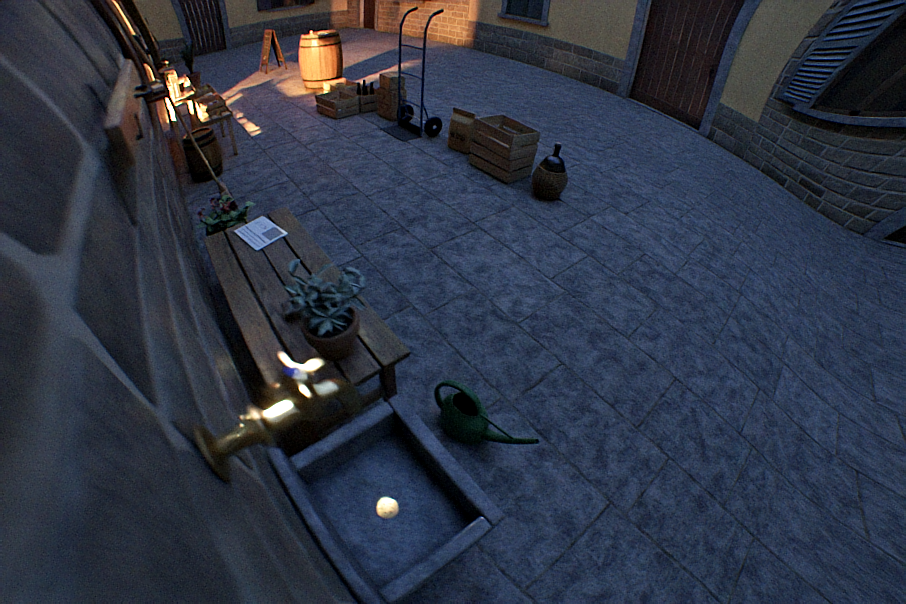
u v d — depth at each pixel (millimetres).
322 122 3524
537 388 1551
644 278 2142
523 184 2816
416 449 948
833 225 3596
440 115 3828
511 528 1145
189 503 201
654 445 1388
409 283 1932
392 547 796
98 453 126
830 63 3142
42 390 120
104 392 160
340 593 477
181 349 479
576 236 2376
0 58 249
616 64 5491
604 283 2070
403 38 8562
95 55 523
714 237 2626
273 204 2373
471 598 969
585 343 1746
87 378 148
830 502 1144
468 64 6161
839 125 3287
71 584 91
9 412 100
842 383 1641
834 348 1864
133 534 117
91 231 239
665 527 1135
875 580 985
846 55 3066
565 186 2599
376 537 809
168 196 1174
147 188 671
